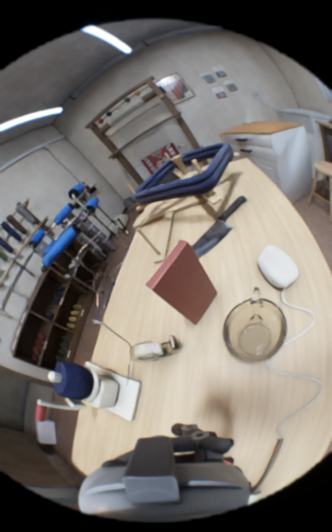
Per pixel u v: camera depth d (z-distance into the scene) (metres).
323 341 0.125
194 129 1.918
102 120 1.480
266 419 0.114
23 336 1.354
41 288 1.725
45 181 1.884
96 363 0.377
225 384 0.195
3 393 1.318
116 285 0.537
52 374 0.202
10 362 1.089
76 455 0.178
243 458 0.078
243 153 1.116
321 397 0.072
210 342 0.257
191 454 0.050
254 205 0.374
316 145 0.582
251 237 0.328
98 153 2.555
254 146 0.887
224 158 0.356
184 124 1.518
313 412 0.064
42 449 0.581
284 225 0.282
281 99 0.727
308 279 0.195
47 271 1.606
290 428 0.074
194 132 1.969
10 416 1.119
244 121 1.492
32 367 1.316
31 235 1.528
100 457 0.166
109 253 2.659
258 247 0.303
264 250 0.263
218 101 1.323
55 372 0.212
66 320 1.940
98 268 2.340
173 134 2.082
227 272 0.321
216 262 0.353
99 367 0.348
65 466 0.465
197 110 1.583
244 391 0.169
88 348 1.579
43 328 1.620
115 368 0.335
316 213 0.834
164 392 0.241
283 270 0.211
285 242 0.263
